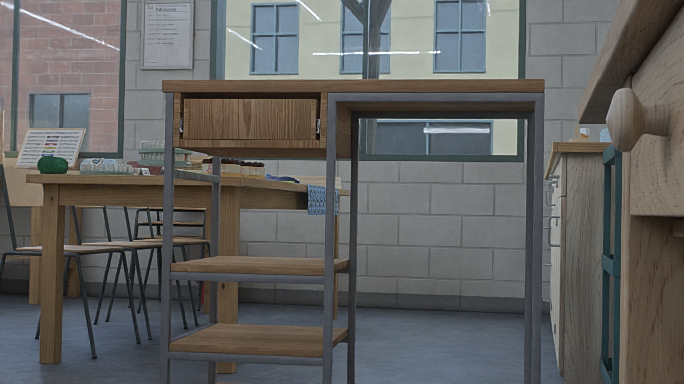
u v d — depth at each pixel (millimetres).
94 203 3809
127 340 4528
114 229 6621
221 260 2868
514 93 2528
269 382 3507
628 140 498
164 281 2662
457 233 6149
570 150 3292
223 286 3687
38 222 6071
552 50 6054
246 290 6422
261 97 2760
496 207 6103
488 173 6117
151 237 5612
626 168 706
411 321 5538
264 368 3812
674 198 473
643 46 592
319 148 2610
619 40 578
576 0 6032
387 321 5515
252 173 3961
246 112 2634
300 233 6356
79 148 6581
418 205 6203
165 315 2659
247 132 2632
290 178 4632
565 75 6035
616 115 498
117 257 6612
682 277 692
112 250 4256
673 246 693
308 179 5468
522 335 5002
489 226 6109
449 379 3644
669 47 500
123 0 6644
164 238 2664
